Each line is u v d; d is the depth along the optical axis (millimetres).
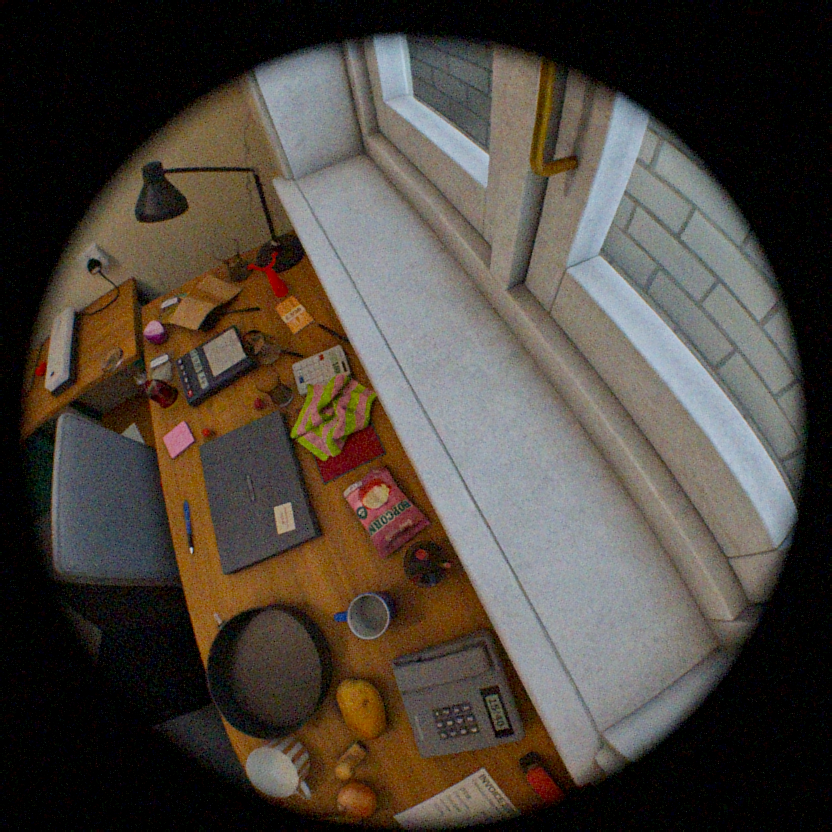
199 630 704
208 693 1270
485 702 557
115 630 780
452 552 716
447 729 566
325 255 490
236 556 730
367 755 590
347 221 513
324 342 945
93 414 1538
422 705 593
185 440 870
